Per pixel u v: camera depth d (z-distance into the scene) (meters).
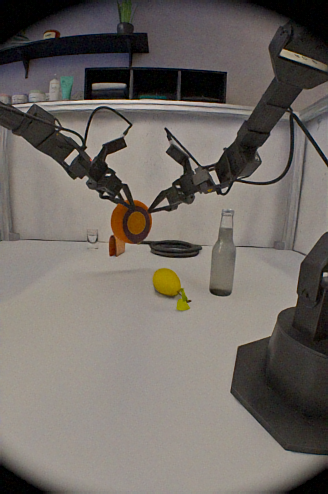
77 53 1.371
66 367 0.288
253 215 1.138
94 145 1.058
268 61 1.411
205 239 1.155
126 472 0.166
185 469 0.171
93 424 0.210
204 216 1.131
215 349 0.340
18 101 1.263
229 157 0.456
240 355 0.312
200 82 1.335
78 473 0.161
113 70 1.213
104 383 0.266
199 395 0.254
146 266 0.754
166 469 0.171
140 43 1.287
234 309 0.472
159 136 1.050
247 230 1.153
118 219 0.580
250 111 0.977
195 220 1.137
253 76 1.437
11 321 0.386
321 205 0.902
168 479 0.162
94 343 0.343
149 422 0.217
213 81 1.311
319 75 0.265
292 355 0.225
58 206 1.112
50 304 0.461
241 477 0.162
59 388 0.252
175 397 0.250
